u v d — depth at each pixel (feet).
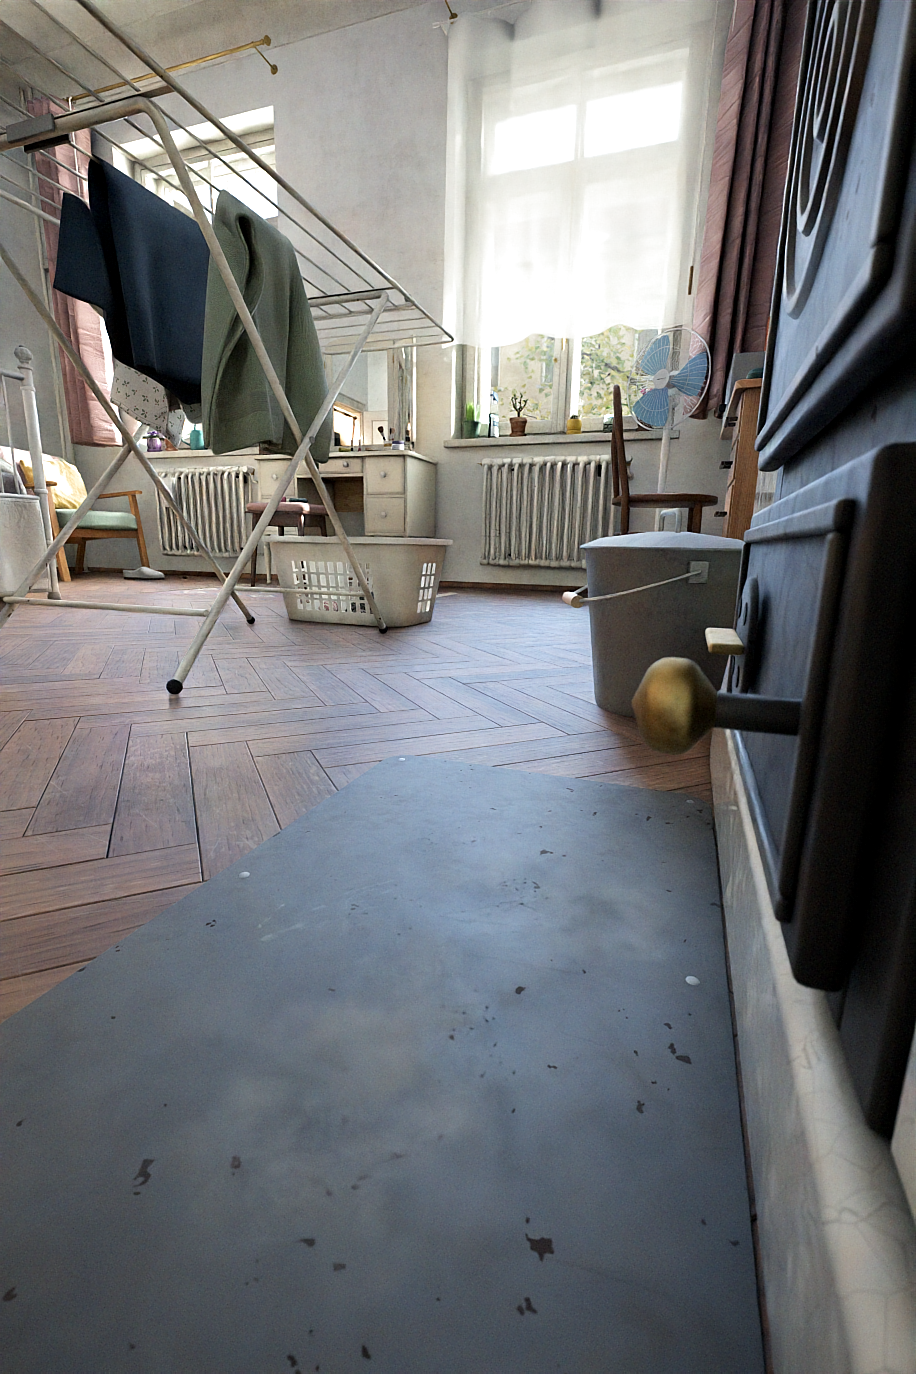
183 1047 1.007
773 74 8.421
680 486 10.747
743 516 6.303
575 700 3.382
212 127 12.517
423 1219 0.757
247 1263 0.708
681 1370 0.624
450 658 4.575
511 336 11.115
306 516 10.420
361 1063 0.982
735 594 2.865
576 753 2.509
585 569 11.584
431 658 4.562
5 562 7.543
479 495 11.993
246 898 1.430
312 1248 0.724
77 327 13.221
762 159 8.621
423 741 2.625
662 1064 0.991
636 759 2.451
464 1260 0.715
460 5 10.433
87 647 4.743
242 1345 0.636
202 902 1.411
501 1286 0.691
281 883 1.495
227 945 1.262
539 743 2.628
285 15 11.341
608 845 1.718
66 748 2.454
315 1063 0.980
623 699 3.057
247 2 11.286
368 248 11.773
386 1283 0.691
